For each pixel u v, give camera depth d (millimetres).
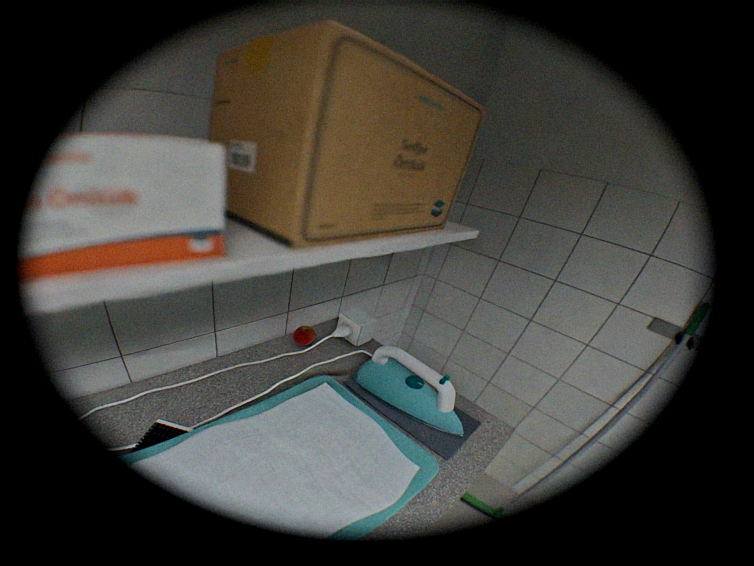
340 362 779
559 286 937
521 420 1109
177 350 641
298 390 578
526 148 918
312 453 447
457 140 442
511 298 1056
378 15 547
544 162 892
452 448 562
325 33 219
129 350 558
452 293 1220
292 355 774
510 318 1073
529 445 1096
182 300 594
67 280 183
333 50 230
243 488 366
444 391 581
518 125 916
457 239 559
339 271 895
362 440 488
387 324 1306
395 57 279
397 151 357
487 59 861
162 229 222
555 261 931
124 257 212
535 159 908
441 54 725
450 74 788
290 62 253
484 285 1118
